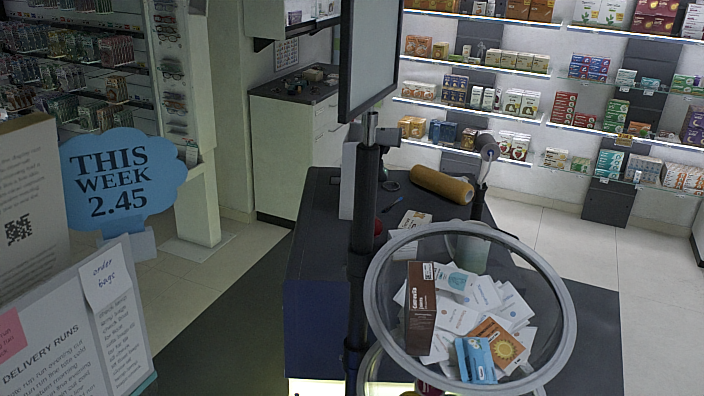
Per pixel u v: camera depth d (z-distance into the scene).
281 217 3.358
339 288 1.250
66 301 0.537
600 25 3.047
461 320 0.844
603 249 3.299
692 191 3.145
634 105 3.217
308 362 1.362
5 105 3.593
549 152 3.411
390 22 0.776
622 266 3.130
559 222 3.599
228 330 2.492
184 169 0.646
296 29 3.000
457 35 3.496
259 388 2.181
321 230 1.450
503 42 3.463
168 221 3.393
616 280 2.995
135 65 3.220
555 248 3.288
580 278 3.000
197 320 2.546
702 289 2.943
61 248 0.563
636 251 3.292
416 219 1.481
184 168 0.646
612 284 2.957
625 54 3.124
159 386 2.165
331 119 3.193
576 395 2.211
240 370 2.267
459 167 3.874
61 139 3.823
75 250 3.043
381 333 0.760
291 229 3.364
